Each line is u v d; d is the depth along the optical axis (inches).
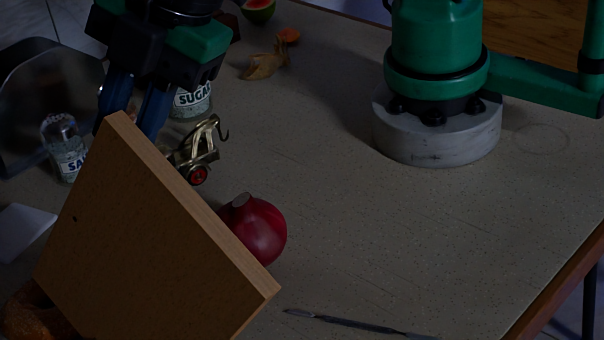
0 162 36.80
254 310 18.40
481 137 32.86
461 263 28.77
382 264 29.13
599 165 32.47
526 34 49.39
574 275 28.04
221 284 18.77
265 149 35.77
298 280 28.90
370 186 32.87
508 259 28.70
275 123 37.40
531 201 31.11
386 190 32.55
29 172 36.18
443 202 31.58
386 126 33.38
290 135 36.46
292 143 35.93
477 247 29.35
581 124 34.86
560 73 31.80
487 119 32.70
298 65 41.61
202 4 17.44
